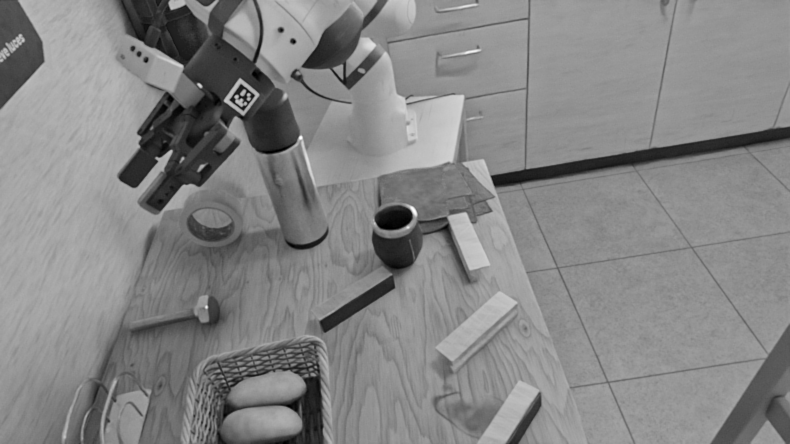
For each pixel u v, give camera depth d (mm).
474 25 1804
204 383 774
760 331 1628
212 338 898
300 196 952
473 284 908
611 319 1729
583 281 1857
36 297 780
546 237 2034
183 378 847
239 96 529
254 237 1075
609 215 2077
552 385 755
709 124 2126
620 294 1797
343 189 1154
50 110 881
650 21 1846
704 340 1631
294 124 893
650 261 1884
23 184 791
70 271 866
